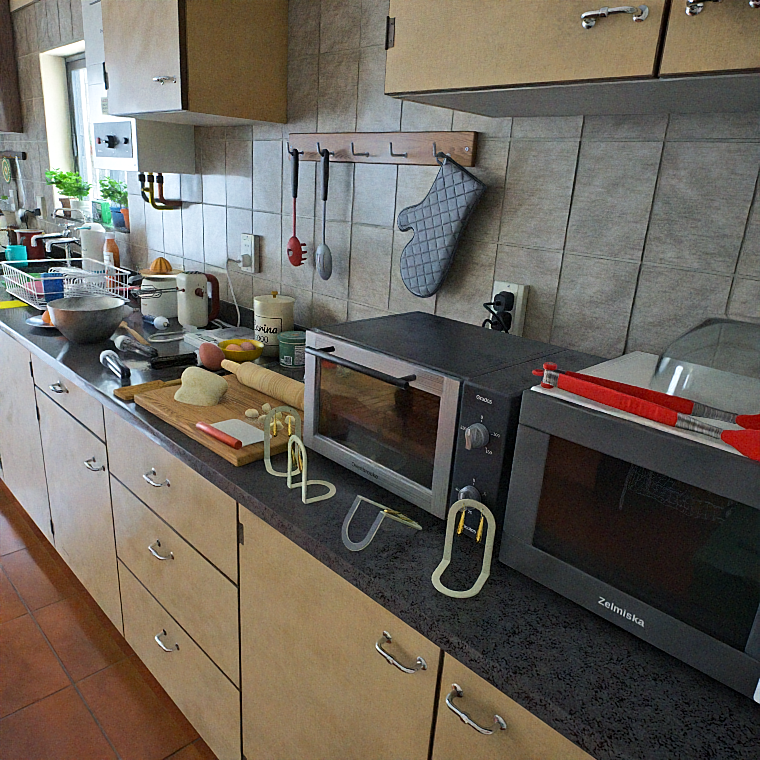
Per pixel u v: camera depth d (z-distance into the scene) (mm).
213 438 1114
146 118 1752
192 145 2008
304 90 1585
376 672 871
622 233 1066
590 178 1089
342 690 943
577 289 1146
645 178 1022
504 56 828
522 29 802
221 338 1778
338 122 1517
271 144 1723
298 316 1781
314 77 1549
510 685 644
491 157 1226
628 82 739
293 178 1608
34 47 2881
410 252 1358
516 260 1228
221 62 1483
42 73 2885
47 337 1755
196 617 1301
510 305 1224
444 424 855
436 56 907
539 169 1156
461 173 1220
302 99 1596
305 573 957
